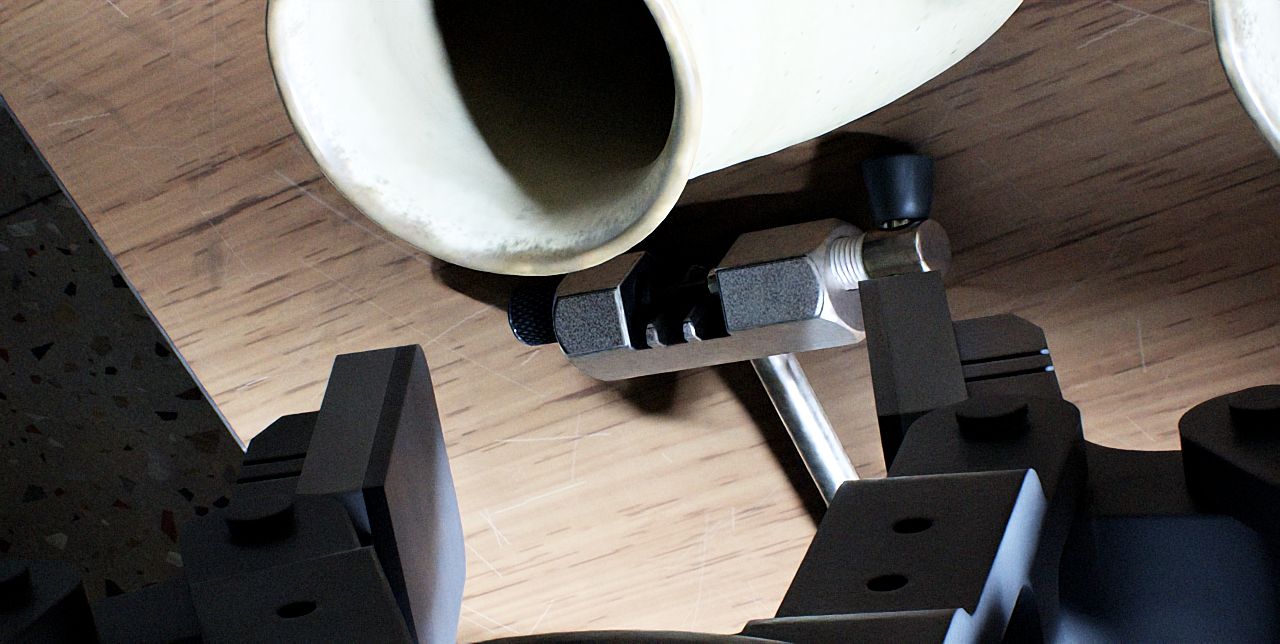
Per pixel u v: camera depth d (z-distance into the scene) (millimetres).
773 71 469
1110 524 245
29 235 1699
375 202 474
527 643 164
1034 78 563
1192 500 245
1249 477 236
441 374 644
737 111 467
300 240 642
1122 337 581
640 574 649
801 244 577
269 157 635
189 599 257
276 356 658
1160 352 579
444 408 648
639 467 636
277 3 463
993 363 278
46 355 1735
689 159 449
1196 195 562
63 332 1723
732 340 586
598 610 658
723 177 597
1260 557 242
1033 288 583
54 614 246
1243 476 236
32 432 1766
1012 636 230
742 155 488
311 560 234
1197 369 578
